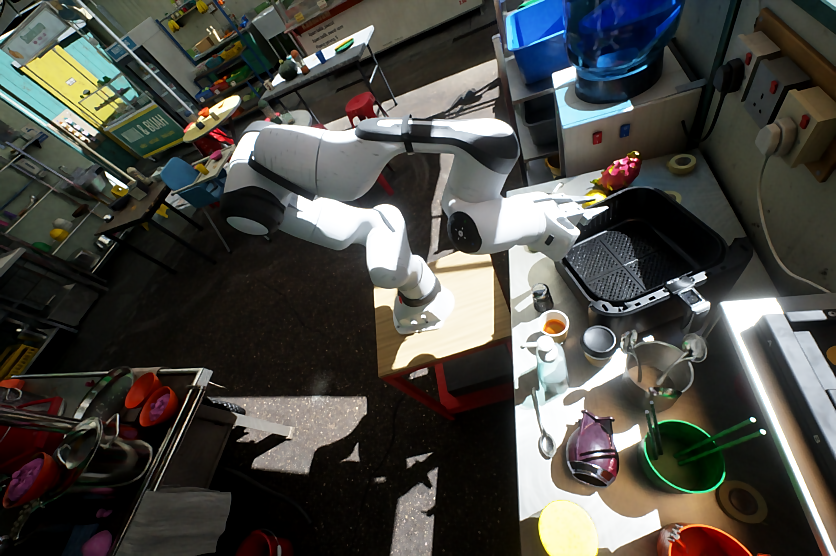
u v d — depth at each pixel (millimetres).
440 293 1005
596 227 827
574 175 1067
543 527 500
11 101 5710
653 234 795
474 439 1500
